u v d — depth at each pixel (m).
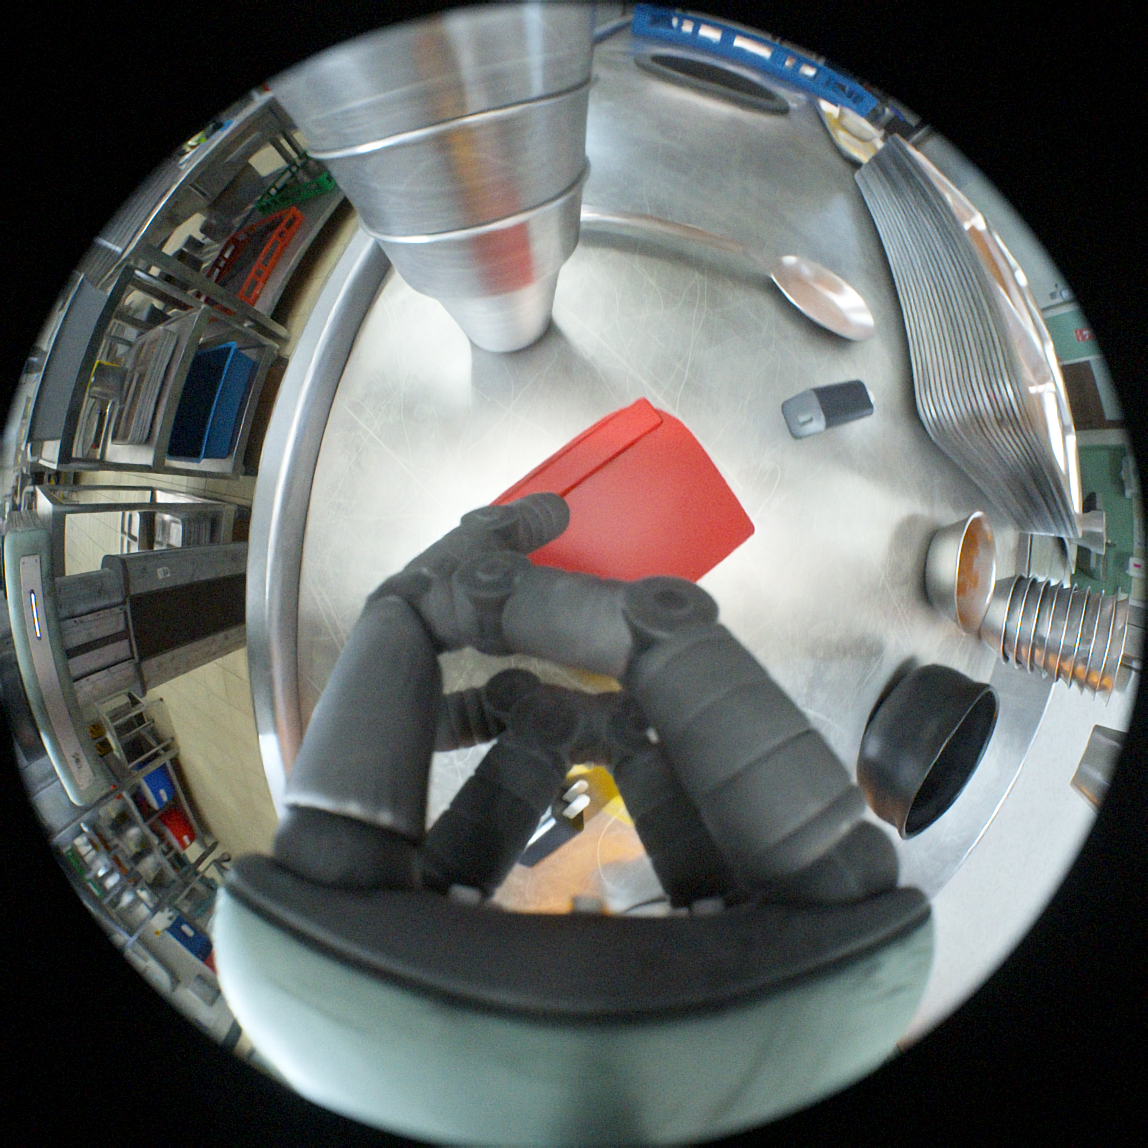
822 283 0.137
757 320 0.149
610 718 0.081
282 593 0.153
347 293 0.125
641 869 0.197
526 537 0.095
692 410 0.157
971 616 0.145
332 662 0.173
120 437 0.385
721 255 0.142
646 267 0.145
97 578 0.229
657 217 0.125
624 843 0.192
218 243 0.569
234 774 1.184
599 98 0.105
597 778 0.182
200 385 0.702
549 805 0.070
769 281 0.144
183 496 0.802
